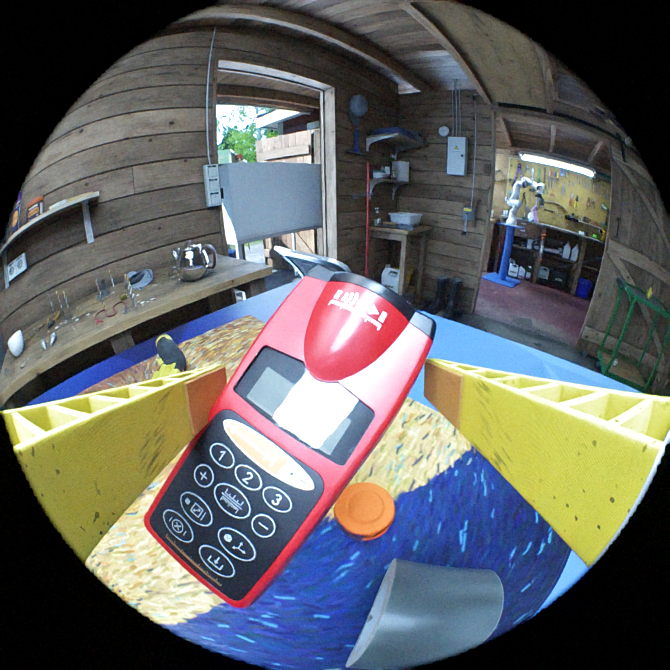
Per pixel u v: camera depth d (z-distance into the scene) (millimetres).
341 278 115
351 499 244
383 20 823
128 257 976
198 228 1207
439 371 103
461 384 84
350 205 2074
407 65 1507
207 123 997
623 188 1072
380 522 221
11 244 404
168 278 943
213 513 79
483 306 2774
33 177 382
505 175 3557
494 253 4362
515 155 3349
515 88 893
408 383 97
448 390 94
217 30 689
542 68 500
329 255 2186
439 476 290
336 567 199
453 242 2409
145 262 1045
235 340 585
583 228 3006
